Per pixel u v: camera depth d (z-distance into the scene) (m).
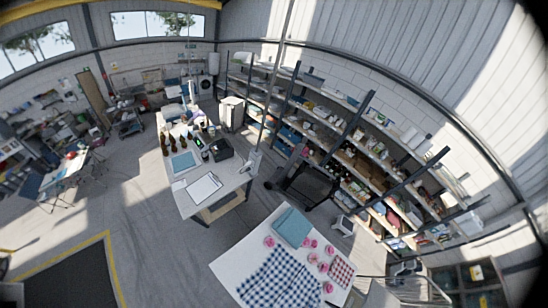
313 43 1.510
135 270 0.636
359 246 1.377
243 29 2.519
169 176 0.940
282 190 1.951
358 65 1.268
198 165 1.100
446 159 0.627
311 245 0.722
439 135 0.674
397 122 1.149
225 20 2.779
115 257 0.607
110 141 1.837
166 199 1.477
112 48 1.313
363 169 1.420
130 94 2.198
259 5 1.797
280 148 2.683
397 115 1.117
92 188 0.994
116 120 1.721
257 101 2.662
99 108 1.550
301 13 1.404
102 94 1.754
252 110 2.888
